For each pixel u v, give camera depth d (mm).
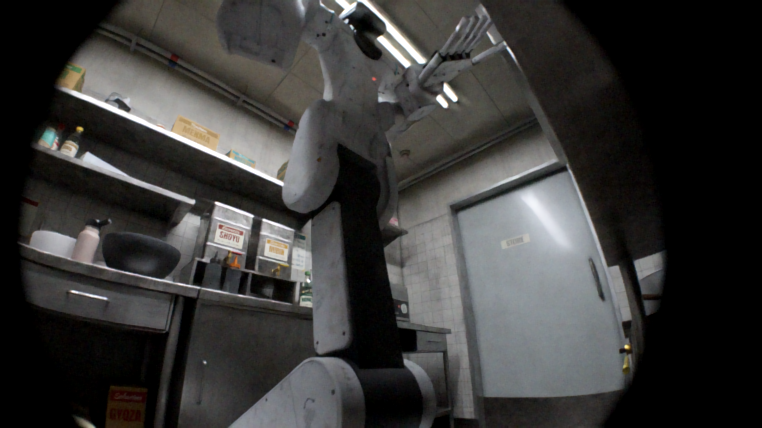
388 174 634
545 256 2104
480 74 1927
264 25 363
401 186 3122
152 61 1753
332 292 456
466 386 2138
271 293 1870
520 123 2208
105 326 886
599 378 1587
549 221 2150
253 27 366
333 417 319
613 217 404
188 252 1588
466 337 2265
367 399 341
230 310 1085
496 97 2100
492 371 2144
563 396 1720
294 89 2100
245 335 1094
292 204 551
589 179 319
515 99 2101
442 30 1655
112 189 1257
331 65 711
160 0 1432
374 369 389
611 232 455
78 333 1115
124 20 1502
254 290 1795
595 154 277
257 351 1106
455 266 2536
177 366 990
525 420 1846
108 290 824
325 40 693
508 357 2089
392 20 1591
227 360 1017
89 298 780
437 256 2707
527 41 177
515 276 2238
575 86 205
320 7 646
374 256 510
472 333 2291
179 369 960
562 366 1792
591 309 1763
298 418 369
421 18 1595
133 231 1417
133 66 1648
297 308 1276
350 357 394
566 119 238
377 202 607
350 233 497
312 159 533
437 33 1676
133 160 1513
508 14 161
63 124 1154
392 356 423
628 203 363
